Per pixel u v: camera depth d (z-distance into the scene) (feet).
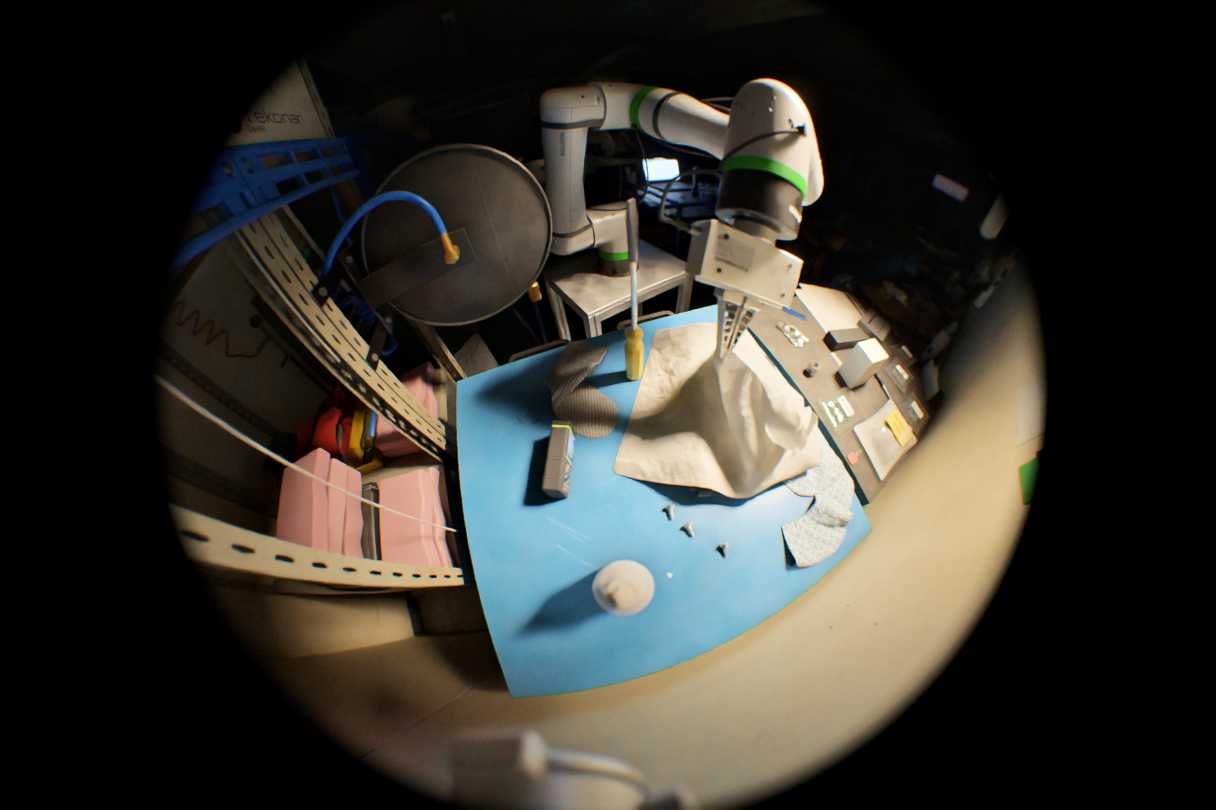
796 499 1.040
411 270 1.089
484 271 1.384
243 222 0.244
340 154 0.686
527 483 1.263
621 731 0.394
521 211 1.196
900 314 2.762
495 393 1.606
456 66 6.536
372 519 1.255
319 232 2.625
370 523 1.232
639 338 1.296
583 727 0.449
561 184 1.732
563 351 1.736
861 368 1.305
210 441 0.825
